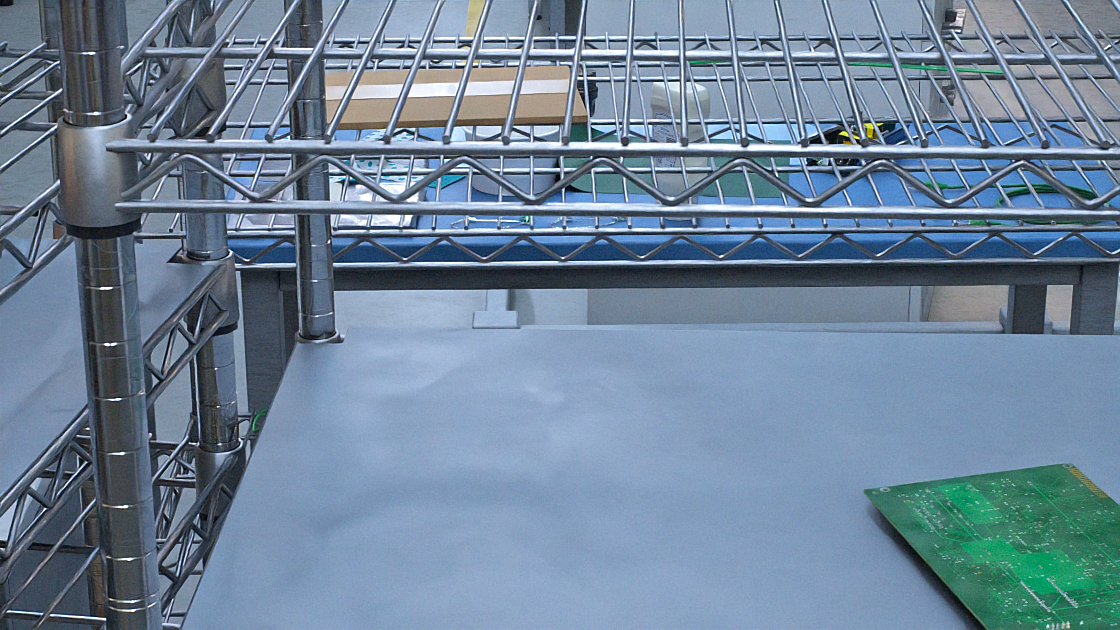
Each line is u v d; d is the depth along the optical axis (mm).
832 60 1101
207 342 1443
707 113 2484
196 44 1234
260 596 1257
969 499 1337
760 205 966
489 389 1528
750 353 1586
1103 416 1483
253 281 2503
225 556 1302
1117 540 1283
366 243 2462
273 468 1412
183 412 4243
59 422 1191
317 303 1605
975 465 1413
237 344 4560
